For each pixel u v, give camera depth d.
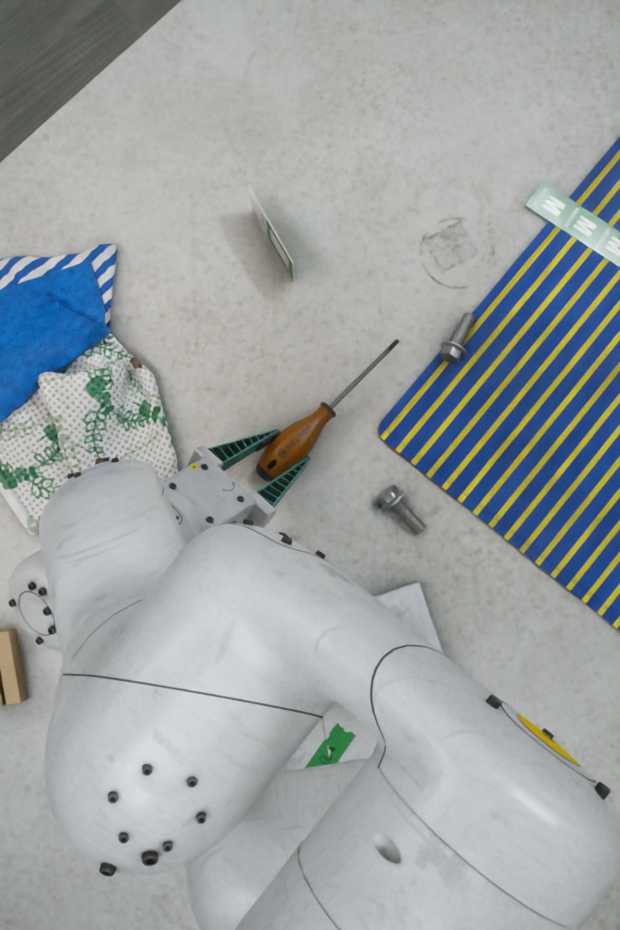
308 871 0.286
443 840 0.262
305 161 0.930
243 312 0.914
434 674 0.296
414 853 0.265
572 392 0.900
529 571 0.886
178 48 0.944
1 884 0.859
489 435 0.896
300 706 0.331
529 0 0.947
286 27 0.945
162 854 0.331
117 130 0.935
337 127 0.933
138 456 0.895
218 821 0.335
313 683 0.321
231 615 0.322
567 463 0.893
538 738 0.288
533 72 0.938
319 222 0.923
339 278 0.917
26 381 0.876
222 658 0.321
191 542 0.357
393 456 0.898
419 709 0.281
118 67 0.942
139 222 0.924
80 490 0.533
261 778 0.338
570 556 0.884
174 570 0.346
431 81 0.938
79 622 0.450
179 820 0.326
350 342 0.910
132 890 0.857
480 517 0.888
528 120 0.933
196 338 0.912
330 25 0.945
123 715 0.326
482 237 0.920
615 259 0.913
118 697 0.329
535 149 0.929
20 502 0.891
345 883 0.273
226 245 0.921
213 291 0.916
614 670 0.875
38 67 1.743
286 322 0.913
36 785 0.868
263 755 0.332
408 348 0.909
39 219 0.926
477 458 0.894
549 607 0.882
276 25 0.945
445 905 0.258
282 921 0.281
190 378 0.908
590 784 0.280
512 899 0.258
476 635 0.880
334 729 0.568
